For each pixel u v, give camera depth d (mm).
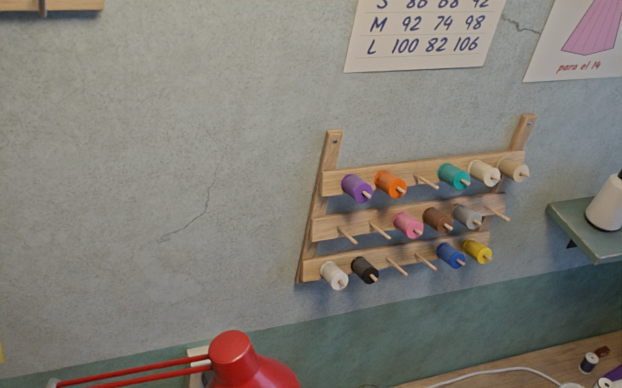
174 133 818
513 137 1044
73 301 931
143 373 1087
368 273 1028
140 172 836
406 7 821
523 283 1347
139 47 731
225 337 822
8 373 977
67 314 942
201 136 834
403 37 848
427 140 989
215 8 735
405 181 982
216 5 733
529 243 1261
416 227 999
